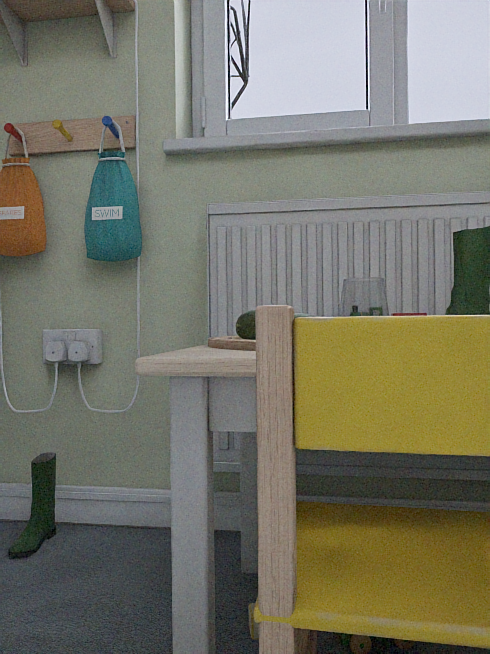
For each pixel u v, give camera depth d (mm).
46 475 1231
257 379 434
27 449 1363
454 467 1111
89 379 1336
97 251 1257
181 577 582
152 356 575
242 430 582
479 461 1103
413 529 595
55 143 1326
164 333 1305
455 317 410
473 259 871
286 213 1159
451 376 410
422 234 1110
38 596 980
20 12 1306
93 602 957
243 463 1057
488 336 404
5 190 1294
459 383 409
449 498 1207
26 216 1280
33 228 1279
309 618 427
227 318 1181
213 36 1409
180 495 581
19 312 1363
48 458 1284
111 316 1325
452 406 410
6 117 1363
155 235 1306
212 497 606
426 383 414
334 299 1145
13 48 1358
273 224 1163
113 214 1232
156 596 975
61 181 1342
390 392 419
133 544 1206
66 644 832
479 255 872
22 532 1198
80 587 1012
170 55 1296
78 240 1336
